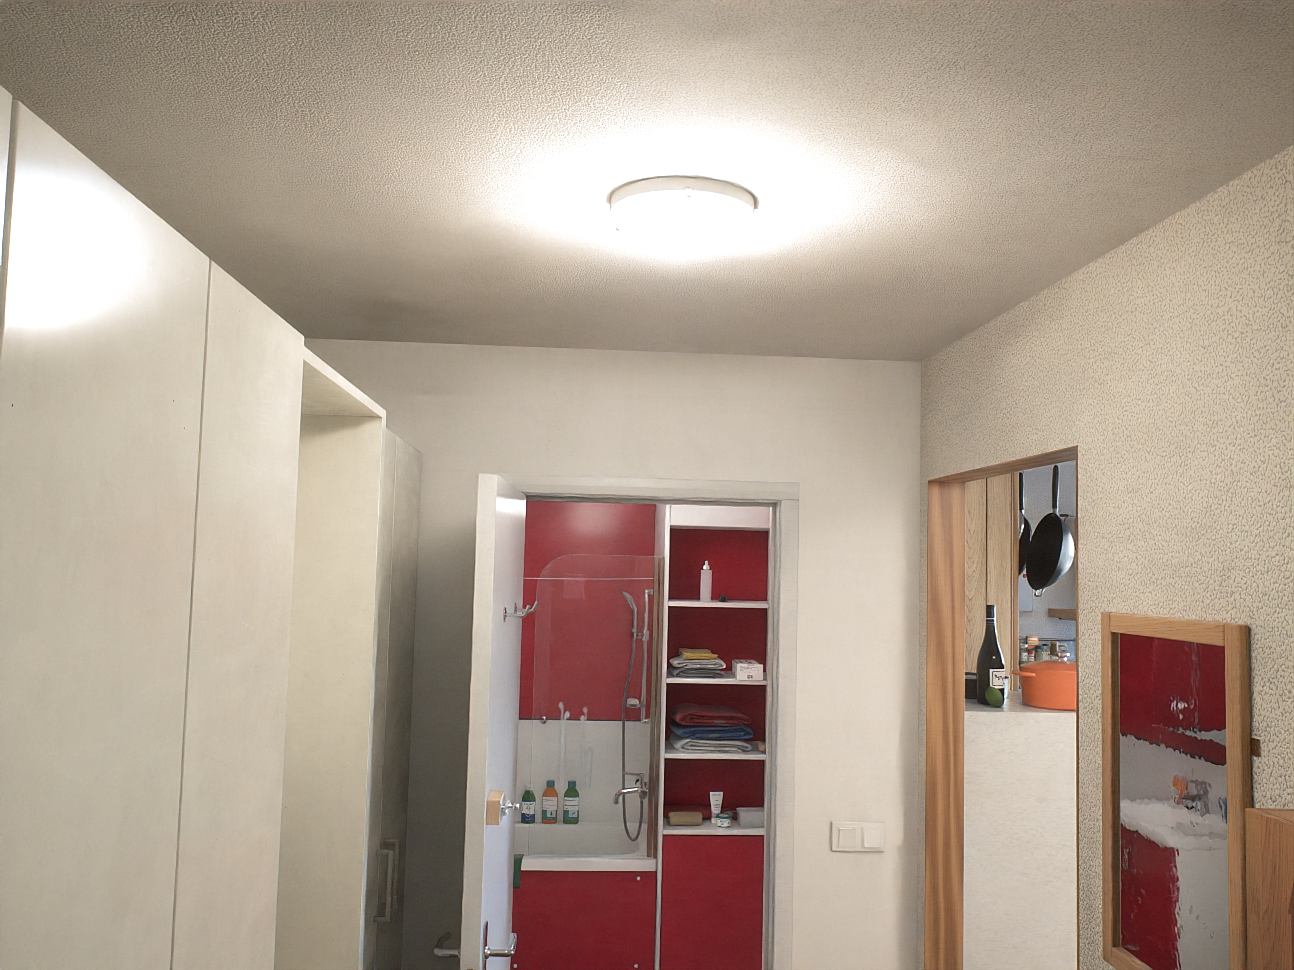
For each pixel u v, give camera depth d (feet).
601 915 15.580
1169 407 6.000
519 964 15.456
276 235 6.840
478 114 4.901
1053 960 10.123
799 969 9.962
